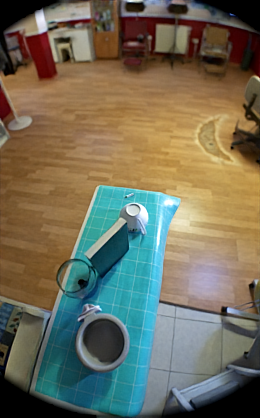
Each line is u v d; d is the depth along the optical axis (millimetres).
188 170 2022
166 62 4094
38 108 2940
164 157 2151
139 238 719
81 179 1982
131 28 3553
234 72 3799
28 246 1553
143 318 559
